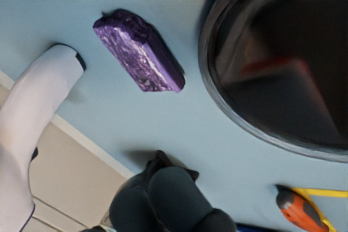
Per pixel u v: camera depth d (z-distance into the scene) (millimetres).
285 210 264
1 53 305
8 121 204
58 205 502
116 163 460
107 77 254
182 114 251
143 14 177
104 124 343
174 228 72
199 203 72
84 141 438
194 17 162
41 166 490
